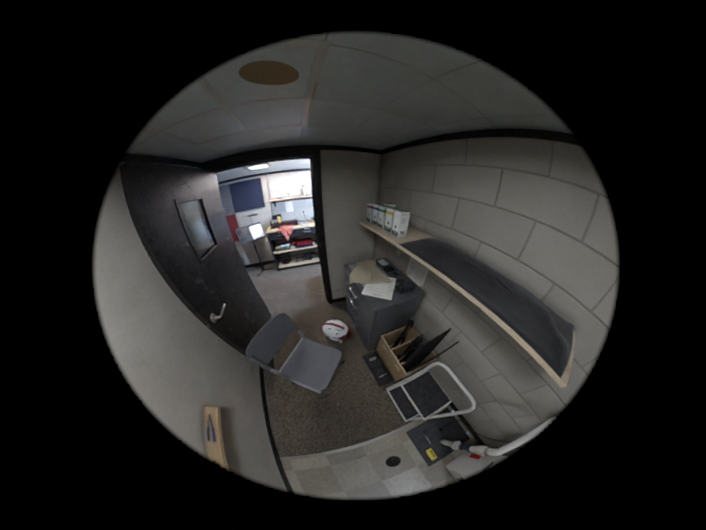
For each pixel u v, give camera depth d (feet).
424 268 3.348
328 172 3.515
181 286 1.320
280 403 2.651
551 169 0.547
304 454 1.329
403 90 0.703
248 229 7.798
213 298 2.123
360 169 3.742
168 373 0.665
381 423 2.318
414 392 2.246
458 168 1.799
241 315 3.102
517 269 1.377
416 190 2.922
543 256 0.991
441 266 1.701
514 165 0.970
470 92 0.434
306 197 8.127
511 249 1.427
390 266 4.365
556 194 0.628
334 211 4.290
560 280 0.782
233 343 2.242
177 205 1.240
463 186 1.867
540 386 0.654
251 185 6.333
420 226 3.161
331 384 3.438
